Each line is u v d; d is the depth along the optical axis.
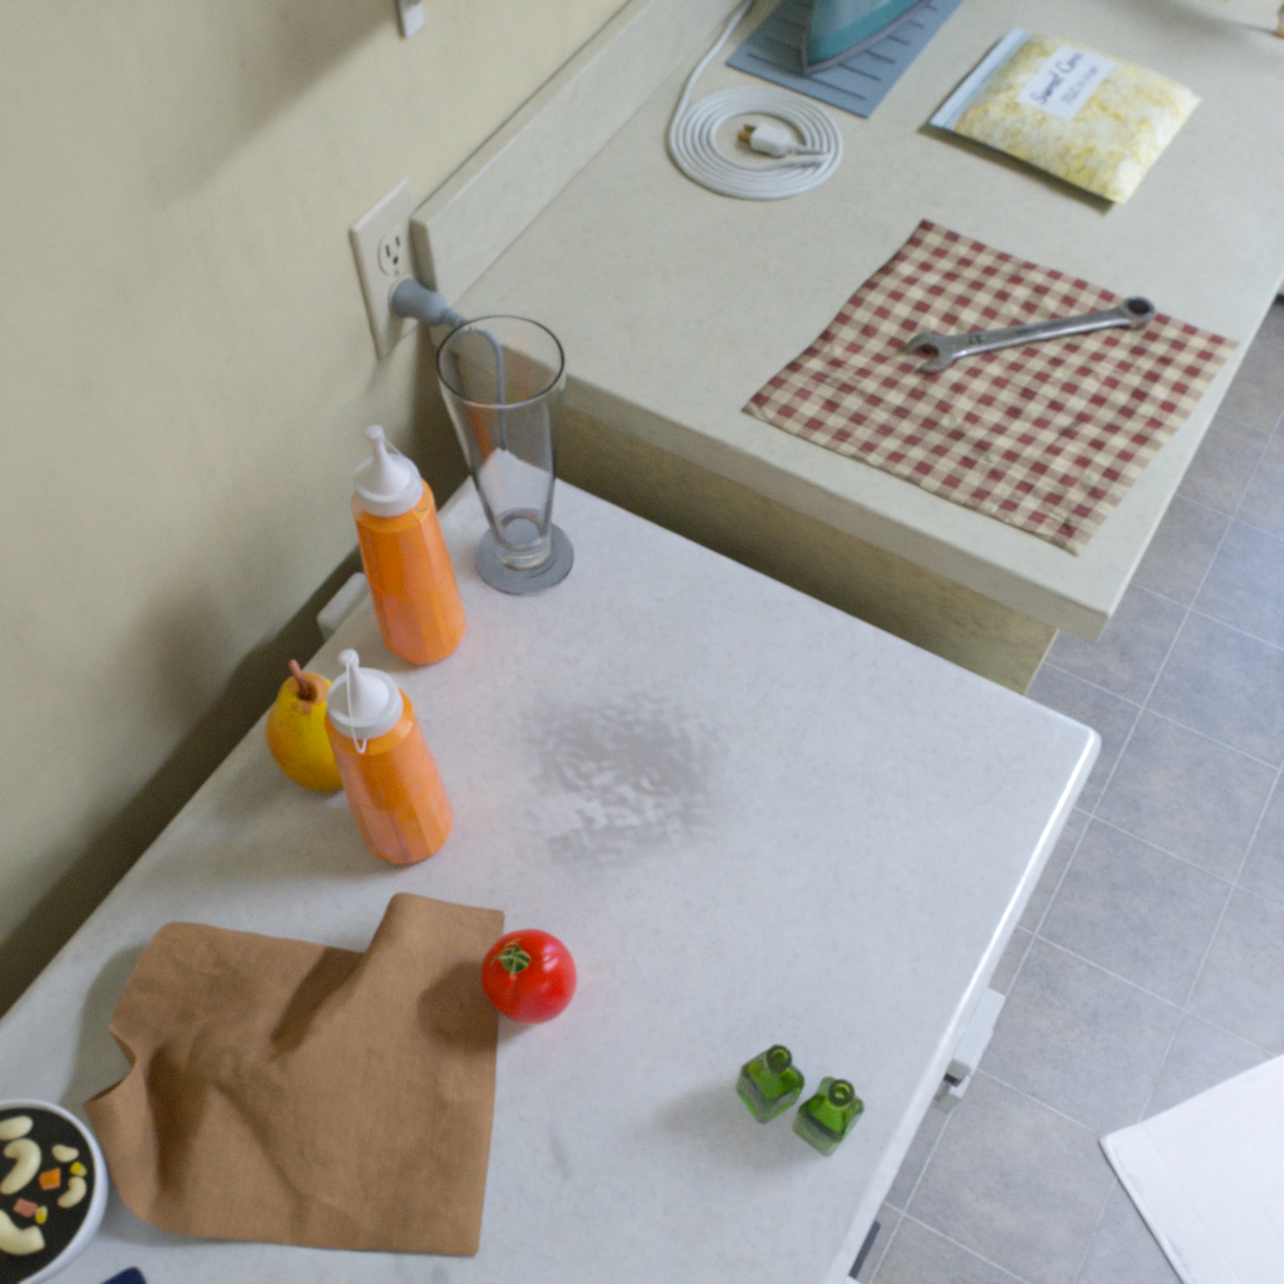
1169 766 1.876
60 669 0.808
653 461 0.995
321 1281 0.701
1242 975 1.729
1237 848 1.818
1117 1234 1.567
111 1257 0.703
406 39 0.821
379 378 0.971
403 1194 0.717
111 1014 0.765
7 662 0.764
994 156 1.082
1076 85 1.082
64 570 0.771
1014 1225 1.567
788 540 0.988
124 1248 0.705
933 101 1.113
